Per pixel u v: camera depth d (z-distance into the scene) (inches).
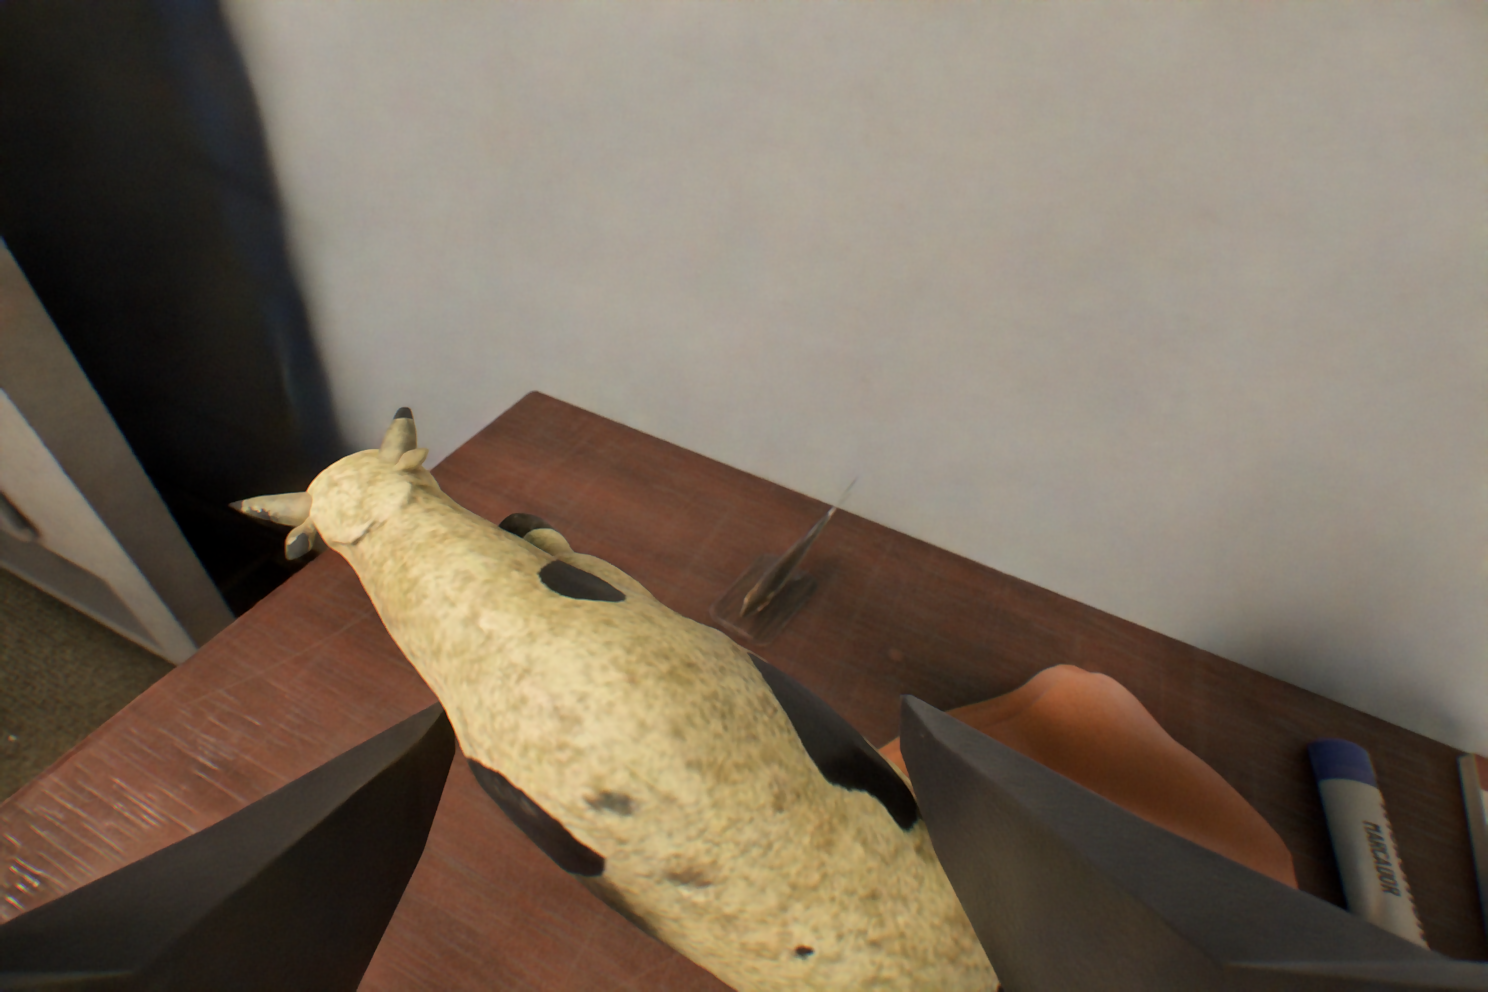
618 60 11.03
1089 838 2.81
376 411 21.06
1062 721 10.34
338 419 22.35
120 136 17.52
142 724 9.74
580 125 12.04
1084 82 8.76
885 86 9.71
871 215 10.97
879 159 10.37
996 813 3.24
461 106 12.79
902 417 13.23
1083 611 13.19
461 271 15.61
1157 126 8.74
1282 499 11.20
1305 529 11.37
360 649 10.92
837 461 14.65
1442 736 12.86
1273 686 12.46
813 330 12.79
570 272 14.30
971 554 14.79
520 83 12.00
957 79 9.30
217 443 27.68
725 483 14.53
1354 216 8.52
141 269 21.34
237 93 14.90
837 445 14.36
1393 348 9.24
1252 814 9.77
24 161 20.10
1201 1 7.84
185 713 9.92
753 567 12.85
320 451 24.37
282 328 20.21
